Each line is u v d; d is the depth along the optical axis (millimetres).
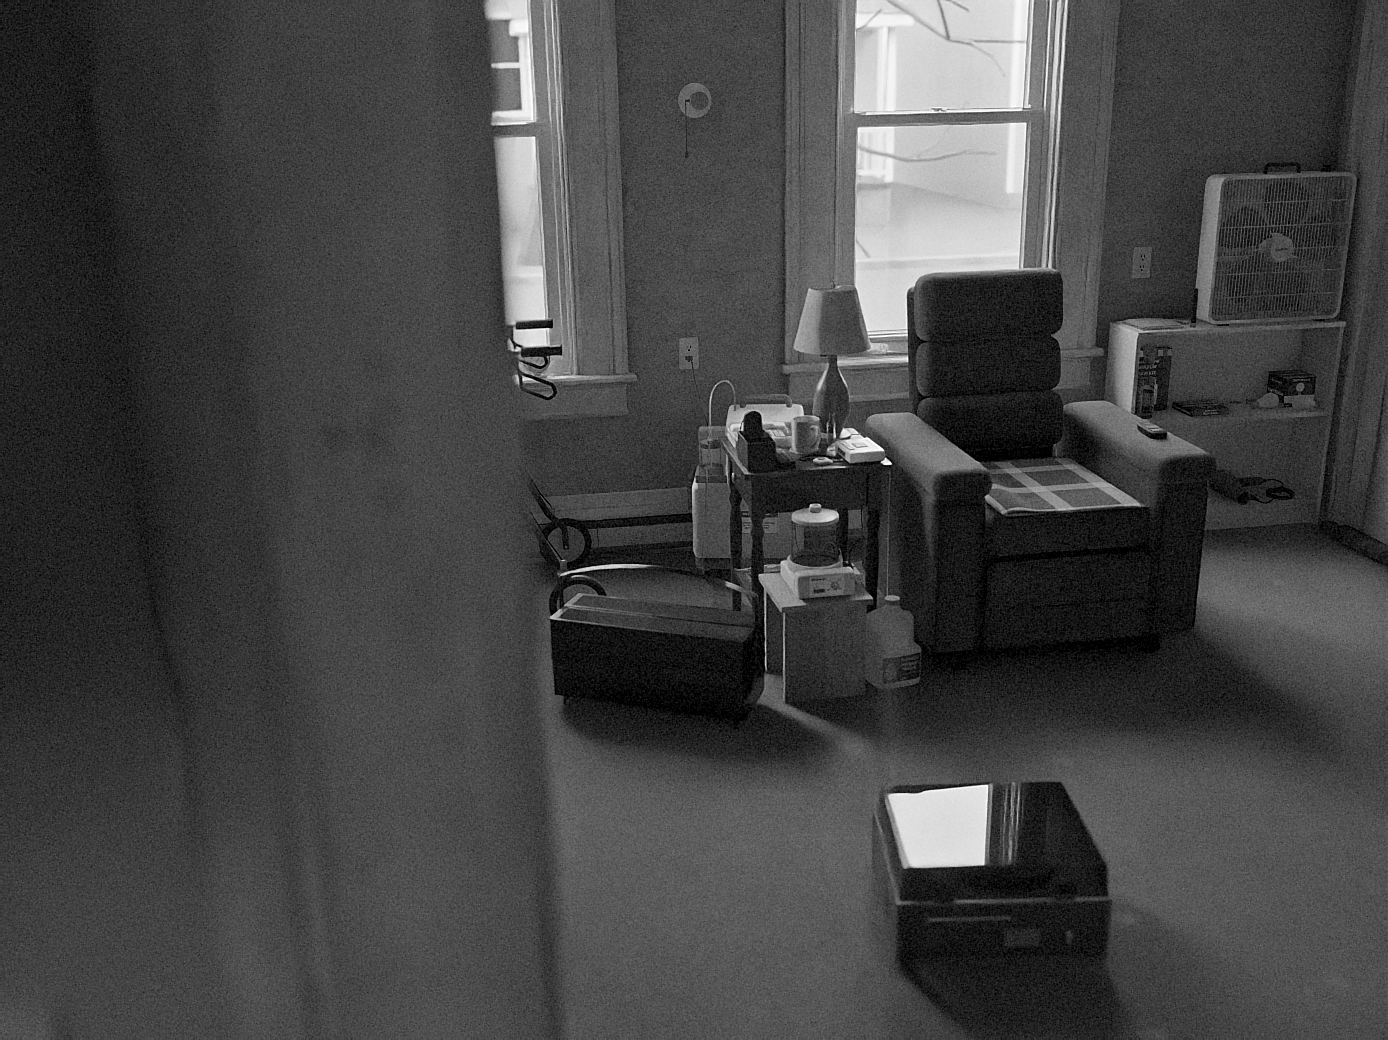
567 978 2662
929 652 4105
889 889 2724
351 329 713
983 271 4297
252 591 740
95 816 792
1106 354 5065
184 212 670
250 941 803
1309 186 4985
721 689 3612
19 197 681
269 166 681
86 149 680
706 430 4721
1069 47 4666
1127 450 4002
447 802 809
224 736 758
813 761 3475
